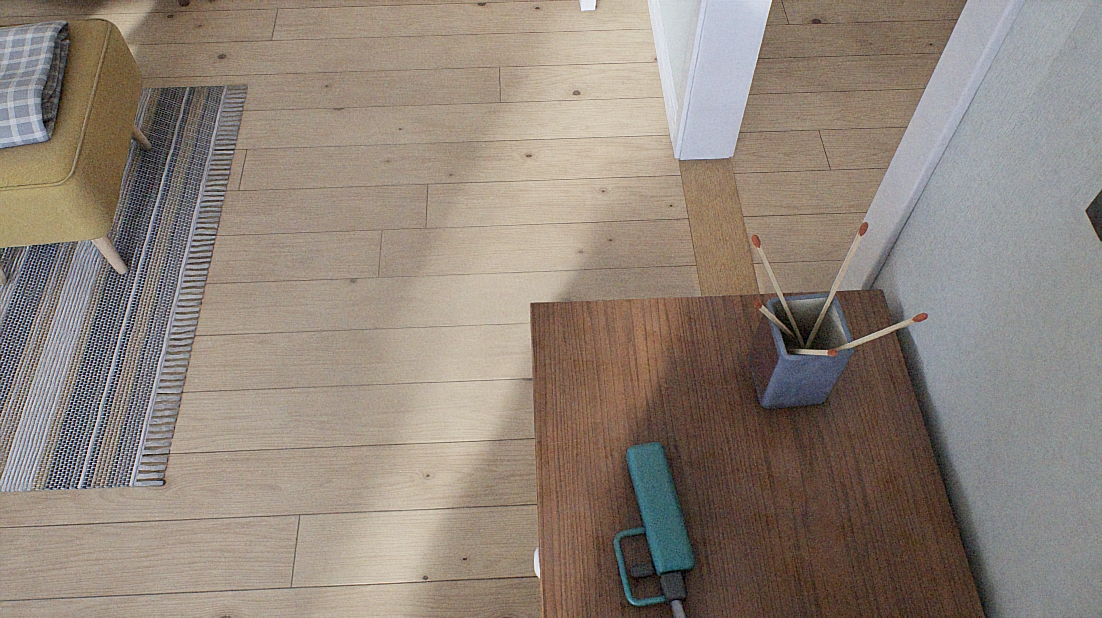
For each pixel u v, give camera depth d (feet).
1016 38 2.146
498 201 6.644
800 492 2.482
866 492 2.482
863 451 2.552
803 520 2.437
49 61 5.509
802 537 2.409
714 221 6.513
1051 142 2.020
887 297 2.980
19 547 5.157
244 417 5.630
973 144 2.371
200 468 5.434
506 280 6.231
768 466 2.527
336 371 5.818
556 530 2.422
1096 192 1.867
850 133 7.037
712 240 6.413
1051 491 2.072
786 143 6.977
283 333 5.986
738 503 2.465
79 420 5.599
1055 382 2.040
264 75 7.433
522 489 5.353
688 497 2.475
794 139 7.001
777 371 2.442
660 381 2.684
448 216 6.562
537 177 6.779
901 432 2.586
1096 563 1.915
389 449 5.503
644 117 7.143
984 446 2.374
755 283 6.196
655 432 2.588
